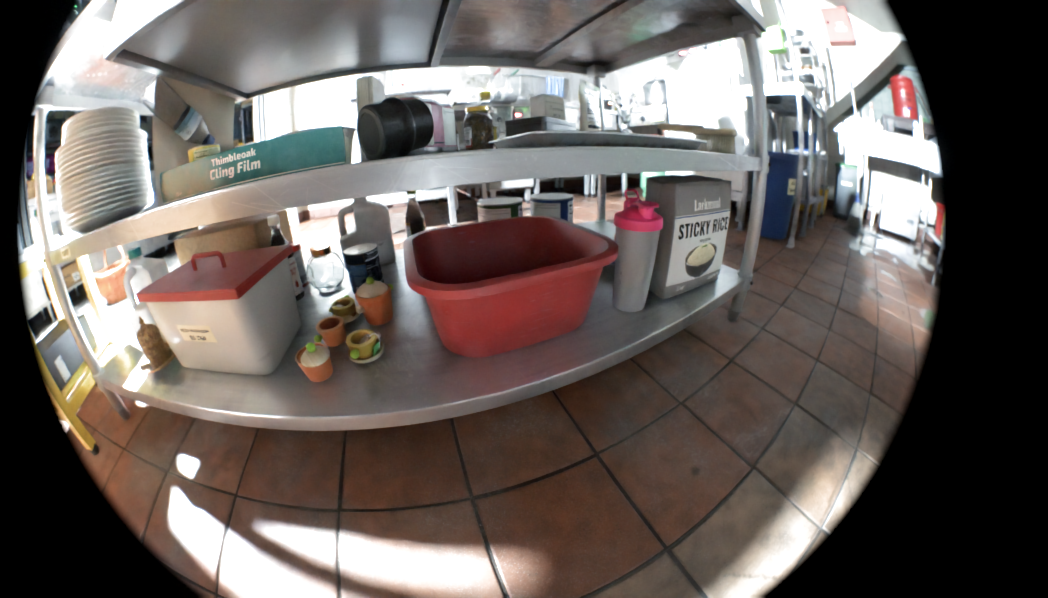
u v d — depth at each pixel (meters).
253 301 0.322
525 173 0.269
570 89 2.913
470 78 2.614
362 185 0.231
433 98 1.505
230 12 0.169
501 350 0.408
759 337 0.437
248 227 0.553
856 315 0.271
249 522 0.141
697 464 0.233
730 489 0.161
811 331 0.353
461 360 0.403
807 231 0.991
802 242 0.869
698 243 0.467
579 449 0.334
